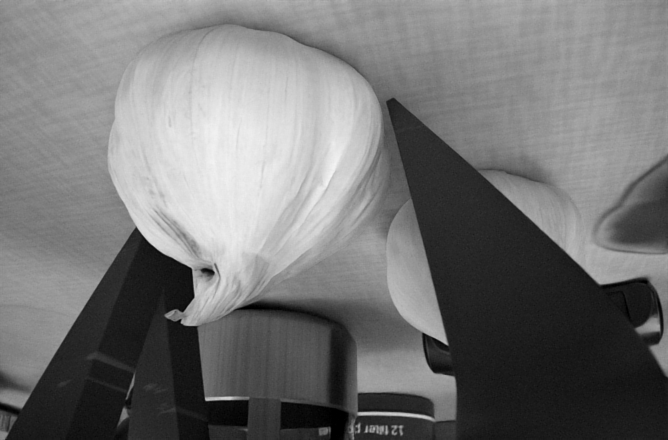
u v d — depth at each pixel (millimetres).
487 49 109
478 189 75
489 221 71
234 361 217
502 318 61
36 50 108
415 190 82
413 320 142
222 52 85
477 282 66
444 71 115
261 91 82
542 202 127
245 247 88
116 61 112
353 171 90
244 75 83
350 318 250
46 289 227
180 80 82
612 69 112
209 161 83
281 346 220
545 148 137
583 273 60
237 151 82
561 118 127
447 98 122
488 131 132
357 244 185
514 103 123
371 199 97
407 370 334
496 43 107
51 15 100
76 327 103
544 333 57
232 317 226
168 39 92
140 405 112
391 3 99
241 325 224
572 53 108
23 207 166
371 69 115
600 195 156
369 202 97
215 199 85
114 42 107
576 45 106
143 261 111
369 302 232
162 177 85
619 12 98
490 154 140
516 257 65
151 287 111
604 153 138
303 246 94
